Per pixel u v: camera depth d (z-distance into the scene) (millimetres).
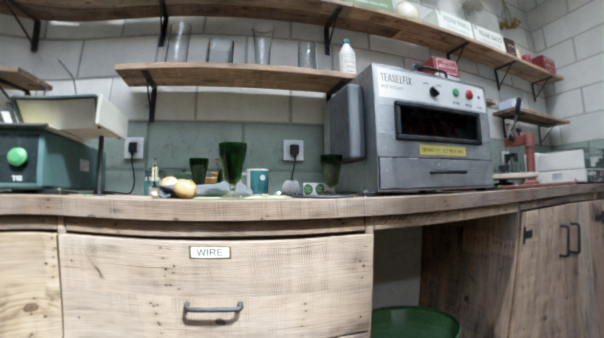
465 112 853
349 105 820
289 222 615
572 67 1599
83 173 746
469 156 858
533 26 1860
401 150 787
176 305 520
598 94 1460
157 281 514
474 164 857
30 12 905
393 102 793
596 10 1468
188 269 534
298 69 1048
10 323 422
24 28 892
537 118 1530
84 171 753
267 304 570
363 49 1386
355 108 820
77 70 1012
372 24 1278
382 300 1278
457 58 1562
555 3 1674
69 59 1000
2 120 563
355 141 812
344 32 1365
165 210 533
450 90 857
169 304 516
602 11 1444
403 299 1309
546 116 1487
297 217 601
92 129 609
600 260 953
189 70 970
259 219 581
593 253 942
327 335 597
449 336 962
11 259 429
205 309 500
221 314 543
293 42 1290
